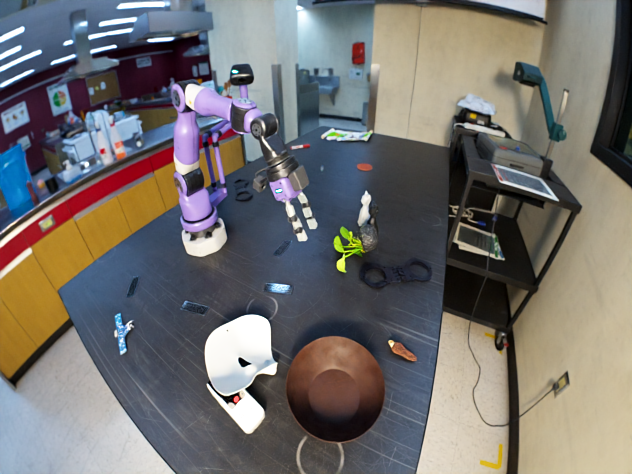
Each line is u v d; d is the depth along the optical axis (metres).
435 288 0.618
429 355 0.474
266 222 0.867
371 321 0.546
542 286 1.138
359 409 0.395
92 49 4.838
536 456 0.685
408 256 0.720
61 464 0.718
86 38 2.410
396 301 0.589
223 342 0.460
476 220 1.600
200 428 0.364
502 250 1.338
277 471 0.322
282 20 2.571
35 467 0.616
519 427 0.910
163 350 0.475
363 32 5.241
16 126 3.965
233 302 0.588
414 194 1.040
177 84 0.458
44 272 1.176
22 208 1.043
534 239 1.365
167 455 0.320
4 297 0.879
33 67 3.370
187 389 0.416
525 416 0.901
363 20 5.090
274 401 0.410
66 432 0.866
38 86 4.255
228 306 0.578
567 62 1.020
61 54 3.777
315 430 0.350
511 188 0.956
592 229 0.766
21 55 2.211
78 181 1.288
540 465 0.632
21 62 2.521
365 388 0.417
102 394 1.107
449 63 1.927
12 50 1.753
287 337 0.515
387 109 2.429
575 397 0.610
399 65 2.154
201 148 2.255
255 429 0.371
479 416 1.077
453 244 1.389
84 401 1.044
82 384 1.121
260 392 0.422
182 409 0.385
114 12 2.905
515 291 1.486
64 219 1.258
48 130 5.021
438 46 1.898
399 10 1.888
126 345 0.473
